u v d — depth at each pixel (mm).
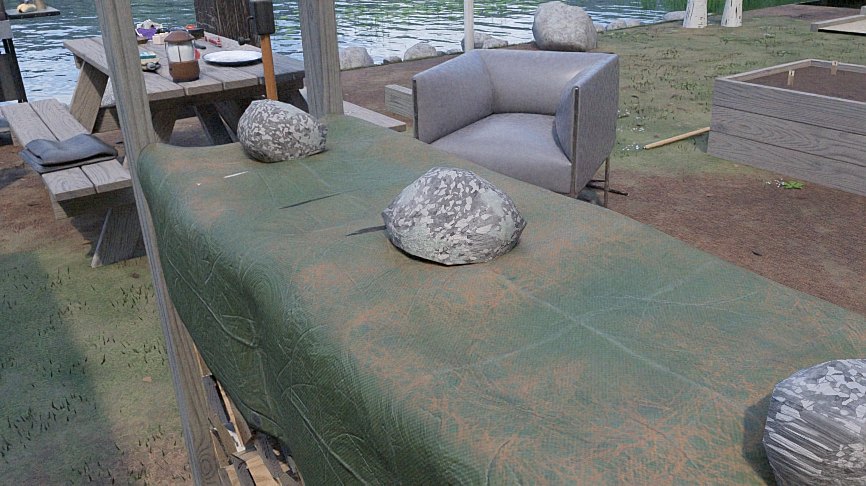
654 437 534
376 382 646
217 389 1427
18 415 2171
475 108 3205
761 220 3329
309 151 1223
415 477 609
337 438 731
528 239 895
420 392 610
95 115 4108
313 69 1509
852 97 3728
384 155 1244
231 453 1417
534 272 795
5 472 1943
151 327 2624
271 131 1188
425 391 609
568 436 539
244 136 1228
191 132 5108
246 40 2592
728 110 4059
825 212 3389
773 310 707
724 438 532
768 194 3626
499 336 701
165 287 1433
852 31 7934
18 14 4722
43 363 2429
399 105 5338
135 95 1292
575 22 7536
